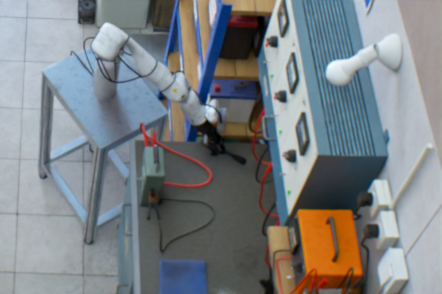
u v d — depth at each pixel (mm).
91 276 4025
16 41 4834
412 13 2271
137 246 3197
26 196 4262
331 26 2910
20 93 4627
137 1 4749
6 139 4453
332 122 2443
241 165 3426
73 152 4425
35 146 4436
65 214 4213
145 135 3337
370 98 2499
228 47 3257
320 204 2568
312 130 2431
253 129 3554
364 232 2323
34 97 4616
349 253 2415
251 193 3352
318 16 2678
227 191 3353
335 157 2386
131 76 3747
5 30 4877
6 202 4237
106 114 3624
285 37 2746
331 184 2487
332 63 2432
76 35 4880
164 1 4755
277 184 2759
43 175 4291
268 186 3373
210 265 3163
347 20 2674
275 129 2815
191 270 3134
